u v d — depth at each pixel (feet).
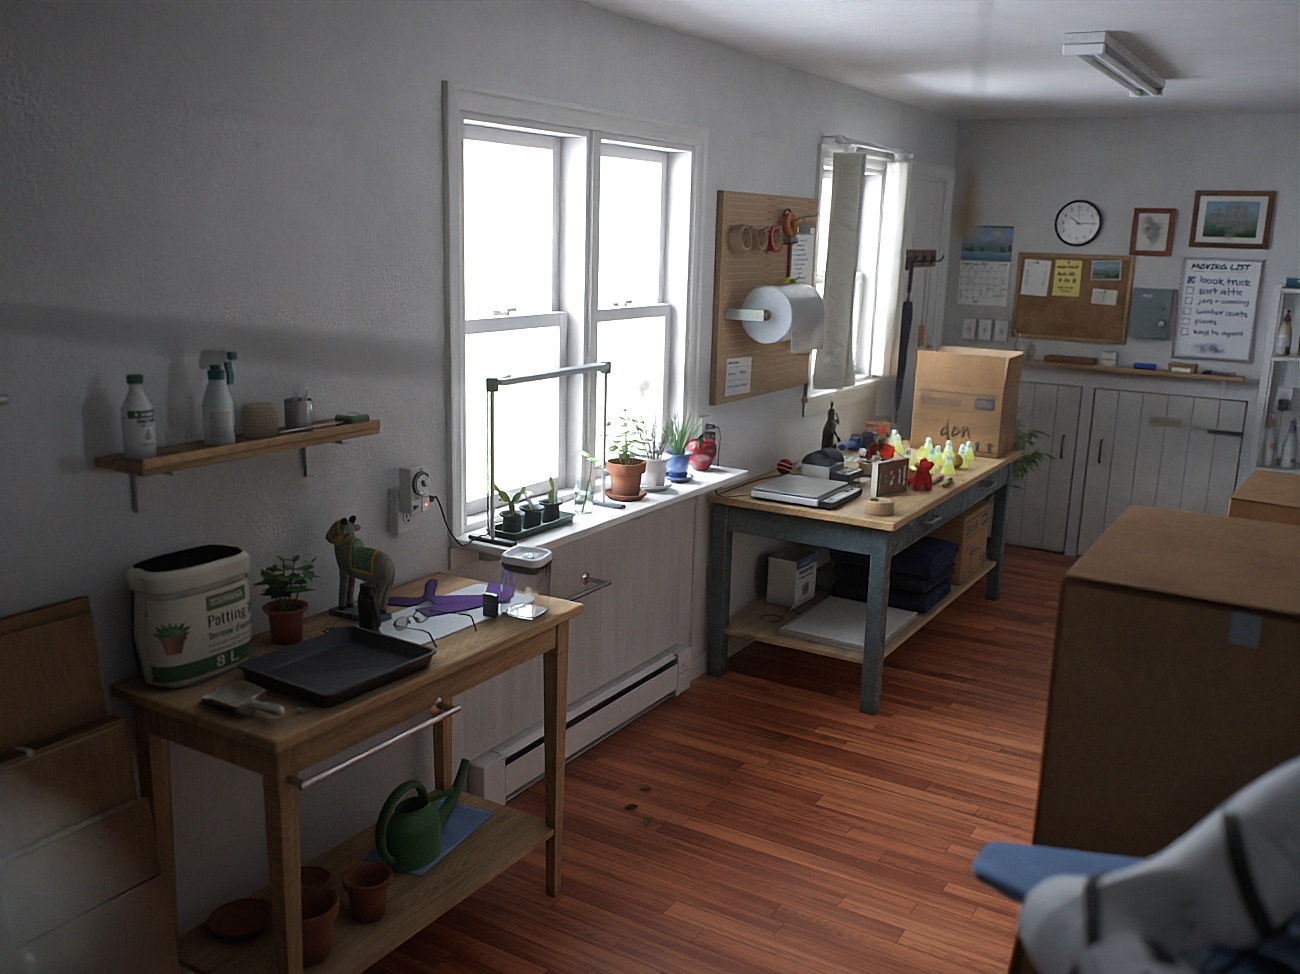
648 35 12.114
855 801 11.933
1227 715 5.609
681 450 12.969
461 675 8.496
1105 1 10.321
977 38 12.431
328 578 9.279
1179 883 3.722
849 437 18.658
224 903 8.823
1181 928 3.804
